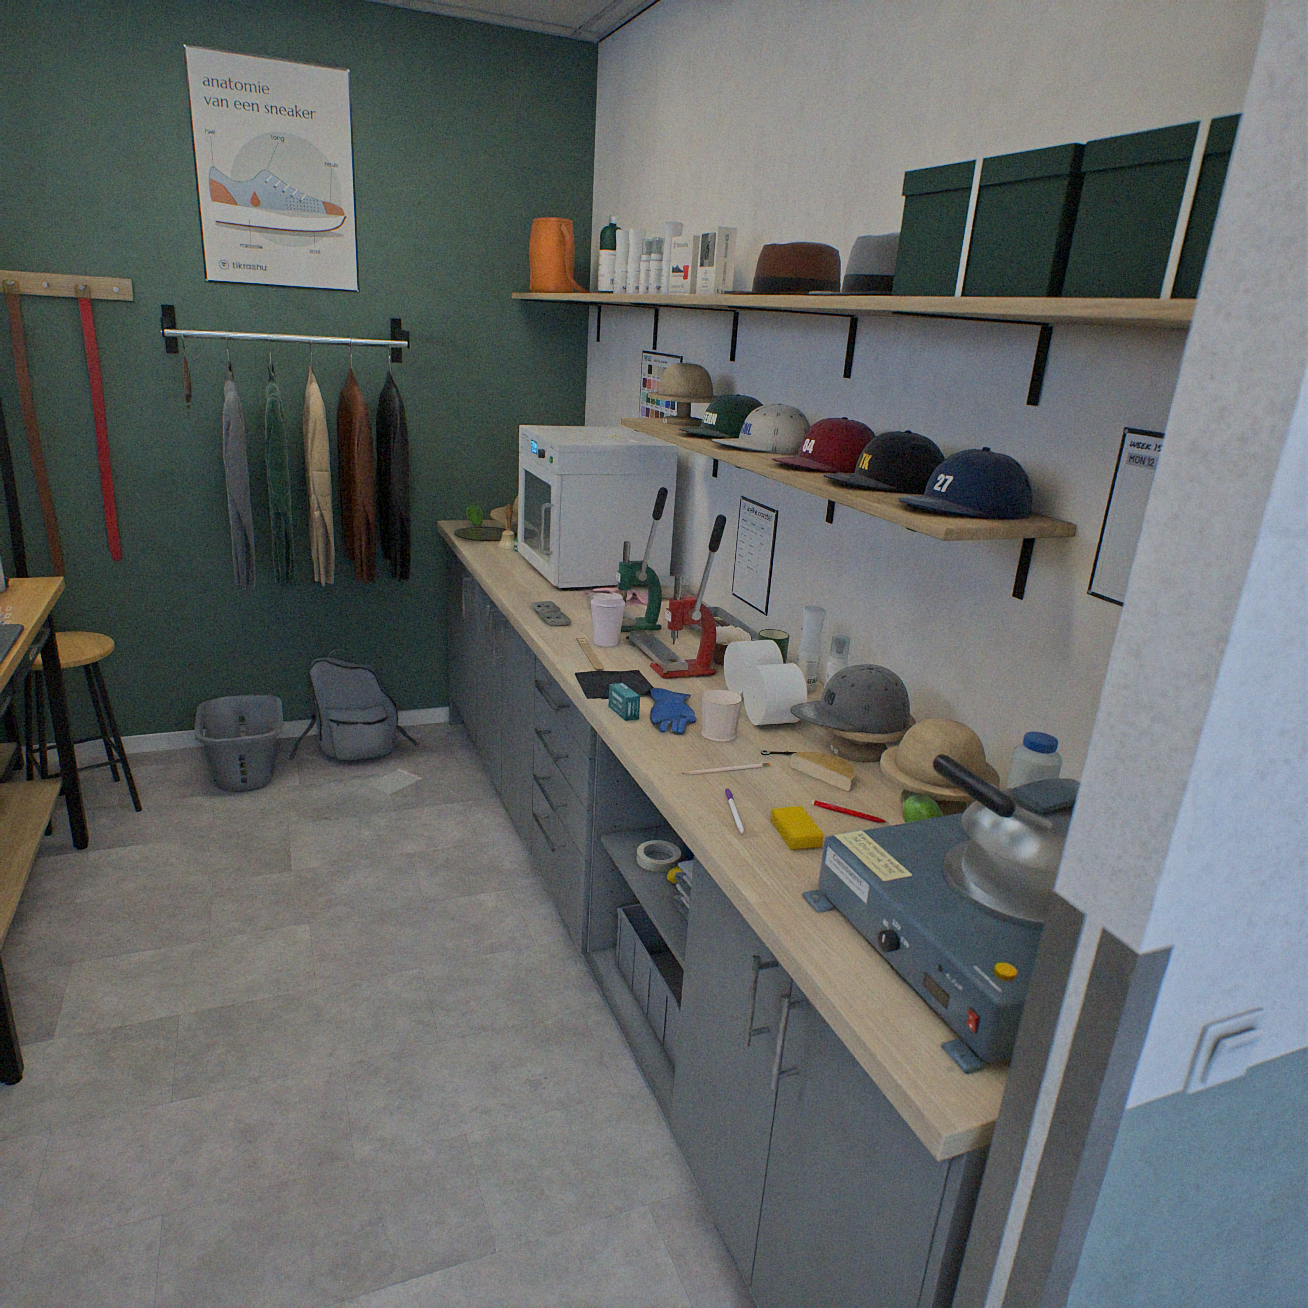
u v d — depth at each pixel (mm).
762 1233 1585
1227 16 1293
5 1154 1980
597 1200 1966
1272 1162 1064
